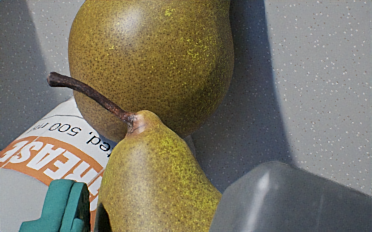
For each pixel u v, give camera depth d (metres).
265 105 0.409
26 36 0.463
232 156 0.435
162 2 0.345
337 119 0.393
